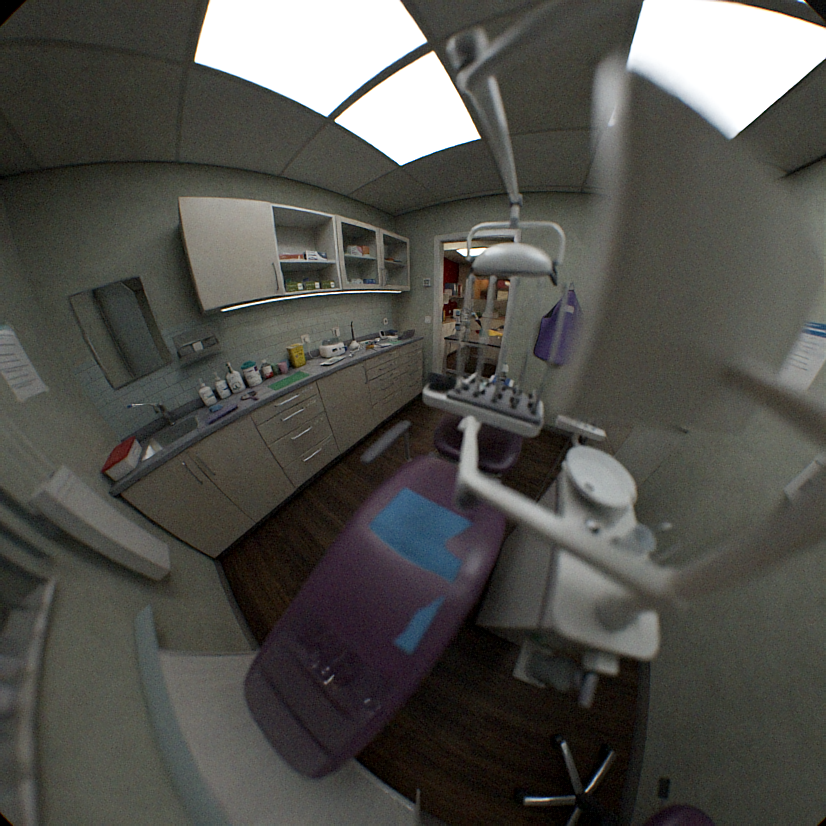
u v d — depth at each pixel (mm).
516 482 1461
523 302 1539
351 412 1608
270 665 247
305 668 260
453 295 4077
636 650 123
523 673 313
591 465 527
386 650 309
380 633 342
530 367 1824
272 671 236
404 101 306
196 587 474
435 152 663
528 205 1020
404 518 613
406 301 2235
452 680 475
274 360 1287
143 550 265
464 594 406
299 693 207
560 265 1175
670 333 84
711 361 79
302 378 1143
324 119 345
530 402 699
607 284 85
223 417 765
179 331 657
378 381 1791
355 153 632
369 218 1428
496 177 852
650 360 102
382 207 1415
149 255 360
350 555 507
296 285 1000
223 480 799
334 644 316
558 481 605
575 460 542
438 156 700
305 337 1438
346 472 1605
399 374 2054
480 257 619
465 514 637
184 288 594
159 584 300
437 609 378
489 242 2133
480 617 649
